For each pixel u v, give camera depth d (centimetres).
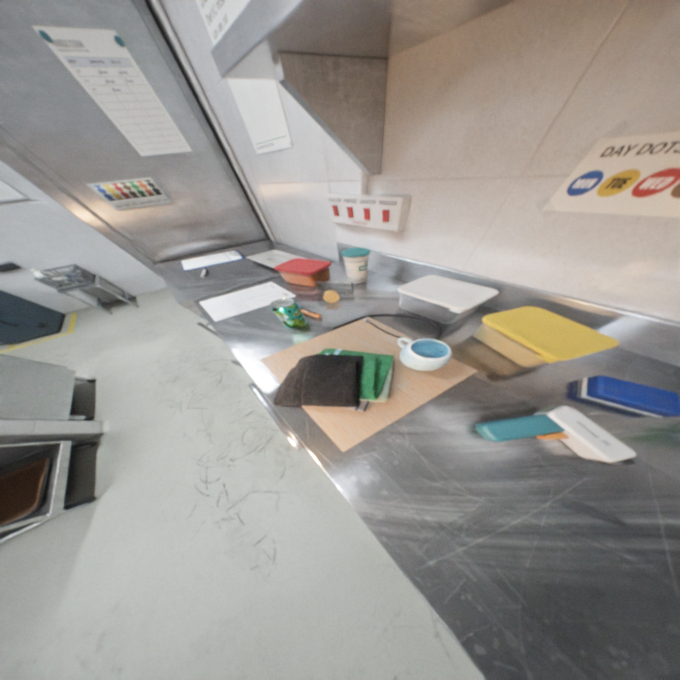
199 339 174.7
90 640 63.0
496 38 25.5
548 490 24.9
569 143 27.6
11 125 61.0
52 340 192.8
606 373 36.3
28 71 56.1
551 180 31.1
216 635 61.8
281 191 81.9
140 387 139.3
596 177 28.0
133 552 77.2
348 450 30.2
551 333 34.8
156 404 127.6
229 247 120.0
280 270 67.6
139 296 251.4
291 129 56.5
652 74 21.1
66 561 76.9
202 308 66.4
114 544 79.4
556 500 24.1
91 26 55.3
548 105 26.5
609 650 16.9
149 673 57.9
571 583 19.6
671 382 34.0
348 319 55.1
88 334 195.5
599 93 23.7
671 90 21.0
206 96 70.1
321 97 33.2
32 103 59.9
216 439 107.5
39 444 91.6
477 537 22.4
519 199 35.2
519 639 17.6
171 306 224.5
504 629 18.0
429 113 34.8
